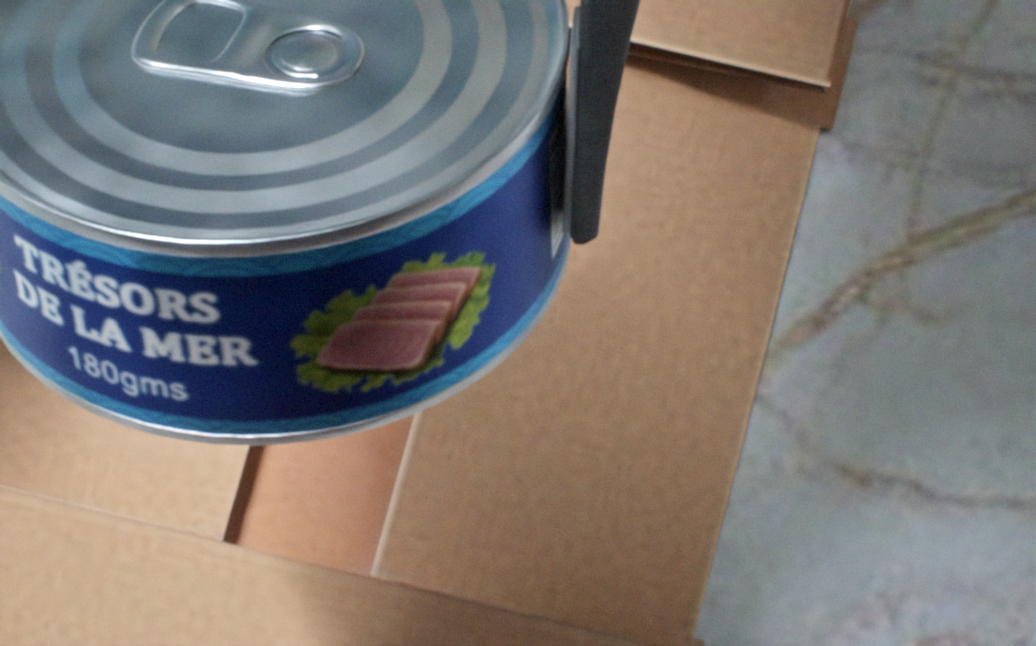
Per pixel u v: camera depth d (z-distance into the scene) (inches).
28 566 20.26
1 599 20.27
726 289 21.29
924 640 20.77
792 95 21.68
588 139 14.53
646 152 21.44
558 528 20.76
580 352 21.06
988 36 21.90
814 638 20.76
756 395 21.19
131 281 13.82
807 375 21.23
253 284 13.73
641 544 20.81
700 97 21.58
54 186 13.92
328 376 14.30
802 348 21.28
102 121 14.28
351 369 14.31
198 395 14.35
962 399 21.21
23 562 20.27
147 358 14.23
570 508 20.80
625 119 21.48
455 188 13.77
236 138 14.18
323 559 20.82
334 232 13.54
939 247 21.49
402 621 20.16
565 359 21.03
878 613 20.82
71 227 13.67
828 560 20.90
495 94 14.40
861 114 21.73
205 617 20.21
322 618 20.18
